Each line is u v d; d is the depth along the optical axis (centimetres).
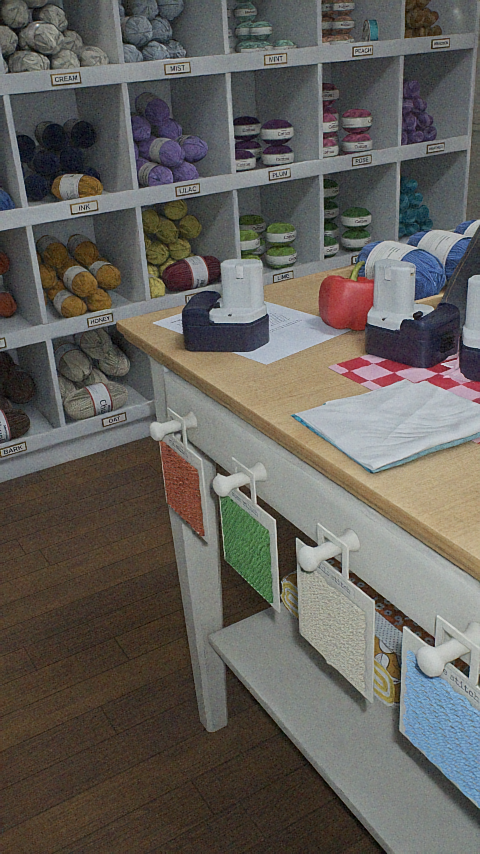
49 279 238.2
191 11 228.9
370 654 77.0
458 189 285.8
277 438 84.7
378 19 253.3
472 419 78.5
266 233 261.6
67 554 200.2
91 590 186.8
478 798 67.3
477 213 326.4
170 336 109.9
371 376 93.7
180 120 252.2
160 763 142.0
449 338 94.9
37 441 233.1
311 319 112.5
